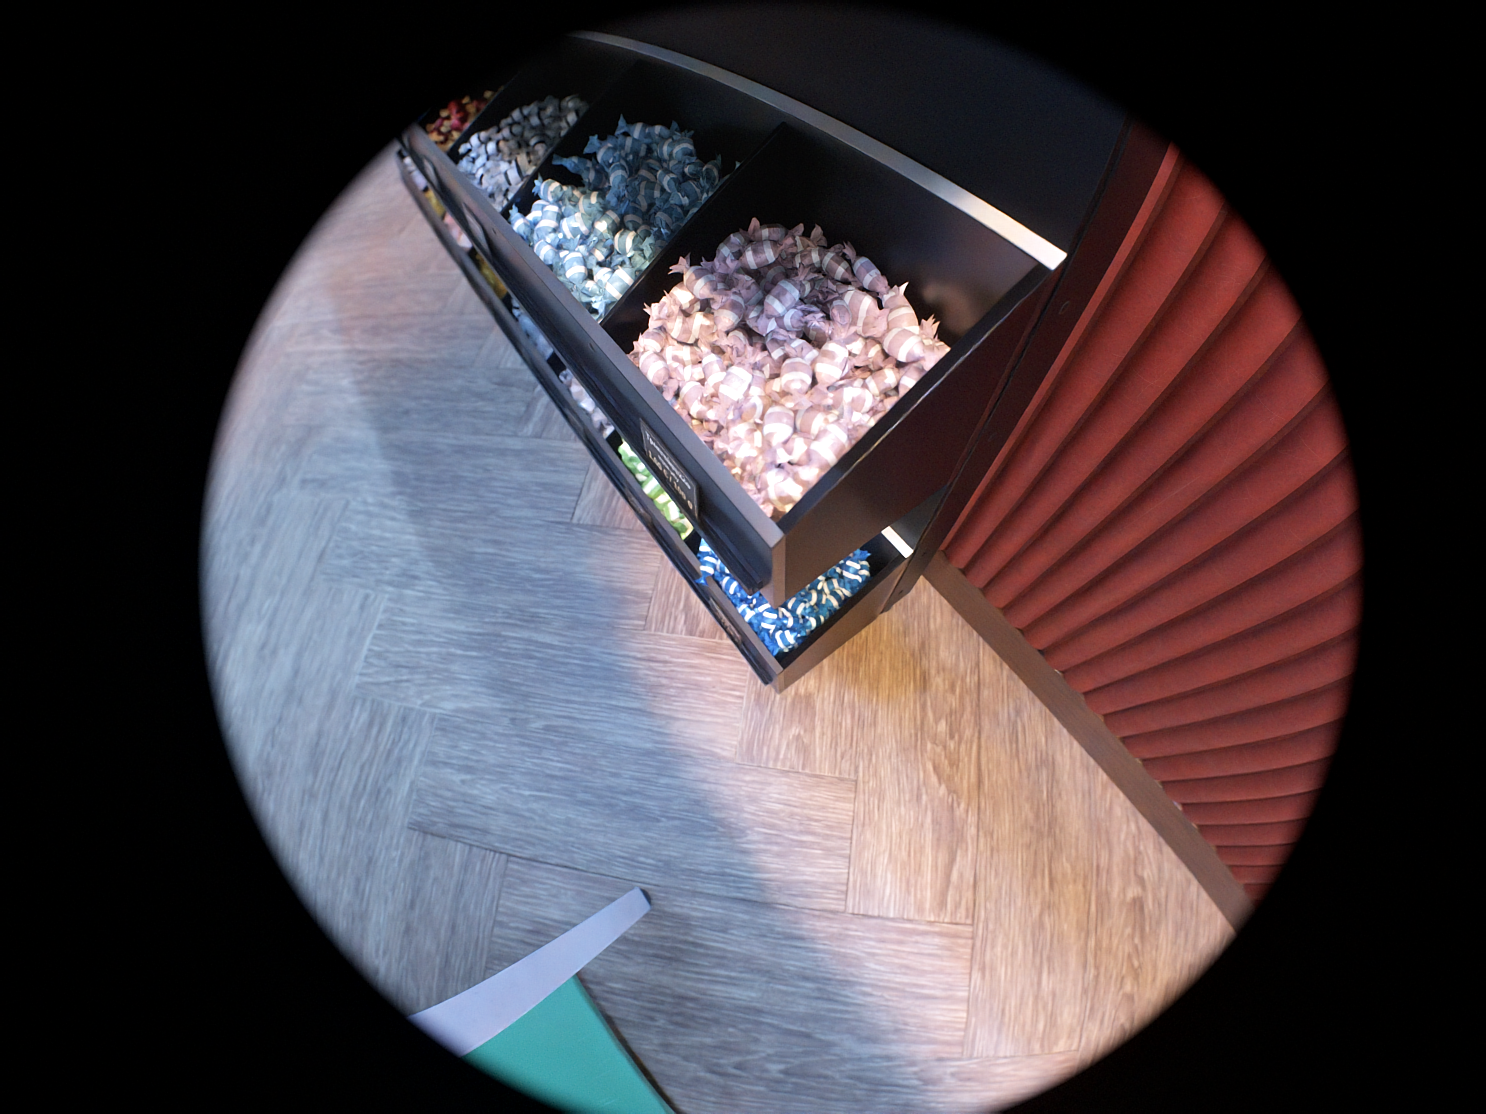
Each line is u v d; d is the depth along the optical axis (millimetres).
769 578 326
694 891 633
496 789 680
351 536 844
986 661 752
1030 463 480
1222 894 573
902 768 693
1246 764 438
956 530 662
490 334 1041
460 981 575
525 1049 377
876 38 227
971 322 297
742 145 358
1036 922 610
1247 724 417
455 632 772
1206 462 330
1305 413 255
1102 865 635
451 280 1127
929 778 687
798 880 637
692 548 694
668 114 404
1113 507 432
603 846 653
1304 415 257
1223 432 309
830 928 613
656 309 332
